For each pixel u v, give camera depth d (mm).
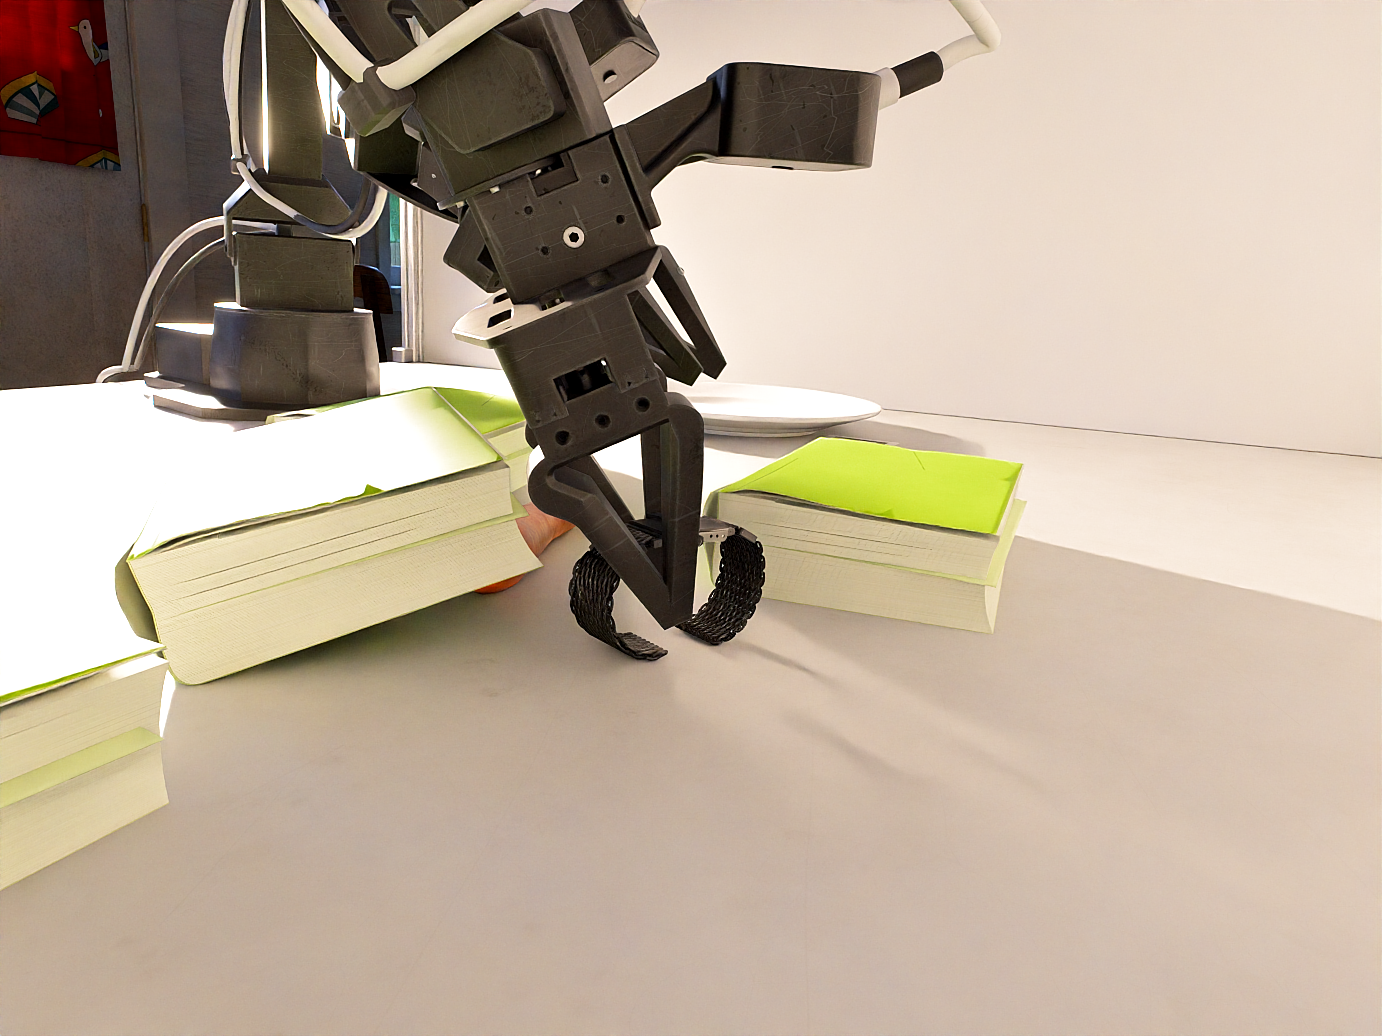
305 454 385
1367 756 301
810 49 1047
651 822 241
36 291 2483
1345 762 296
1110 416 996
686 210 1134
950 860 232
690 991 185
